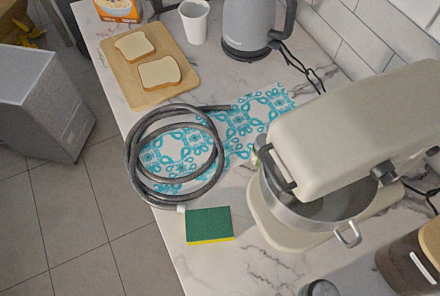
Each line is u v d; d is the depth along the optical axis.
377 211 0.660
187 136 0.790
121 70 0.883
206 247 0.658
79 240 1.585
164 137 0.790
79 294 1.464
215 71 0.897
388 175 0.417
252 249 0.655
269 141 0.462
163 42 0.935
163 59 0.883
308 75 0.885
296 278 0.626
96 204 1.677
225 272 0.634
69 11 1.856
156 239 1.582
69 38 1.993
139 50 0.903
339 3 0.797
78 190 1.718
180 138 0.788
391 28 0.685
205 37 0.939
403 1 0.282
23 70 1.363
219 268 0.638
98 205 1.674
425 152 0.504
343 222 0.492
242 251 0.653
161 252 1.551
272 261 0.643
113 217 1.641
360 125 0.404
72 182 1.741
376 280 0.622
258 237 0.667
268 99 0.843
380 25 0.709
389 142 0.393
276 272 0.632
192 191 0.720
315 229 0.520
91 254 1.551
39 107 1.384
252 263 0.641
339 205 0.624
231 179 0.733
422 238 0.475
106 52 0.918
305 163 0.400
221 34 0.971
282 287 0.618
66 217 1.645
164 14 1.020
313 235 0.633
